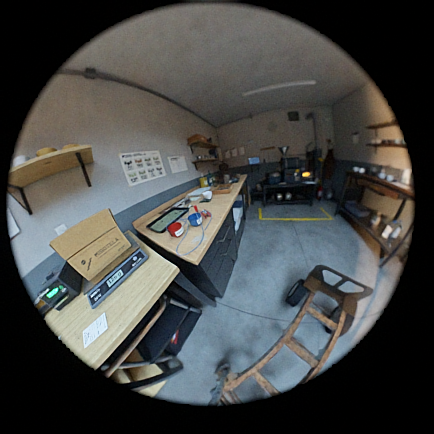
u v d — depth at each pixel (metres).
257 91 0.809
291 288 0.515
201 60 0.351
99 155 0.371
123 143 0.509
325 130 0.964
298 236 1.001
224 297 0.649
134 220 0.638
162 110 0.764
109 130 0.385
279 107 1.218
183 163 1.167
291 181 1.585
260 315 0.420
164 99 0.744
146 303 0.141
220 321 0.451
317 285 0.306
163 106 0.761
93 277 0.150
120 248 0.276
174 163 1.030
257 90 0.797
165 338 0.200
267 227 1.396
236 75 0.567
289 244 0.958
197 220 0.465
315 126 0.941
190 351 0.232
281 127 1.480
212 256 0.429
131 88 0.386
